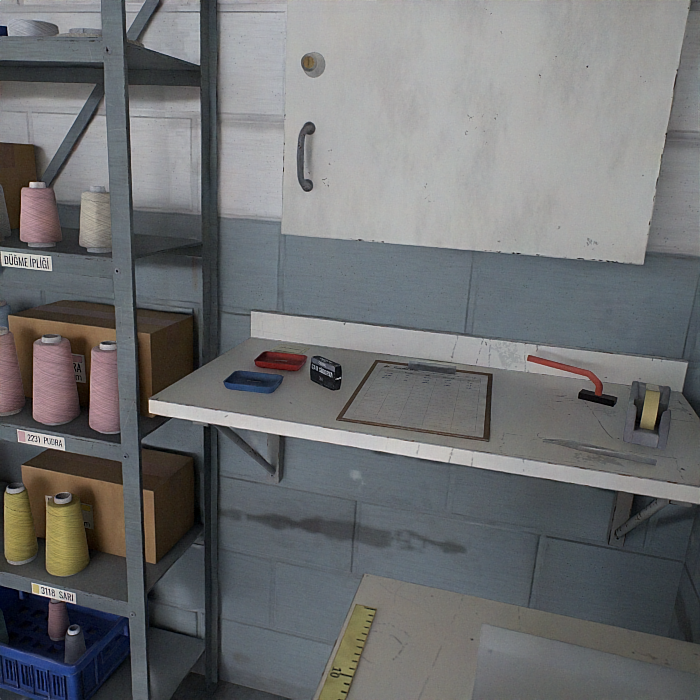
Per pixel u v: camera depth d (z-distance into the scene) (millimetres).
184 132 1342
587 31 910
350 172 1048
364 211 1058
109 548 1420
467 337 1273
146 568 1381
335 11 992
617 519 1272
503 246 1014
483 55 953
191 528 1537
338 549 1501
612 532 1281
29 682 1440
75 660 1500
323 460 1451
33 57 1031
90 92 1375
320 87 1026
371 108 1014
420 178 1021
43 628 1662
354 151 1038
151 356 1268
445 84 977
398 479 1414
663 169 1128
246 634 1637
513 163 980
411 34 971
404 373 1201
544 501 1339
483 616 703
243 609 1620
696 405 1212
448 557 1430
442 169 1009
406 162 1021
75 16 1341
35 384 1218
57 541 1309
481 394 1113
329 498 1473
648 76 904
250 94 1286
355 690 595
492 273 1249
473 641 665
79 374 1322
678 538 1285
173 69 1290
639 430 946
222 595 1627
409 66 984
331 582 1529
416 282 1293
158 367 1299
